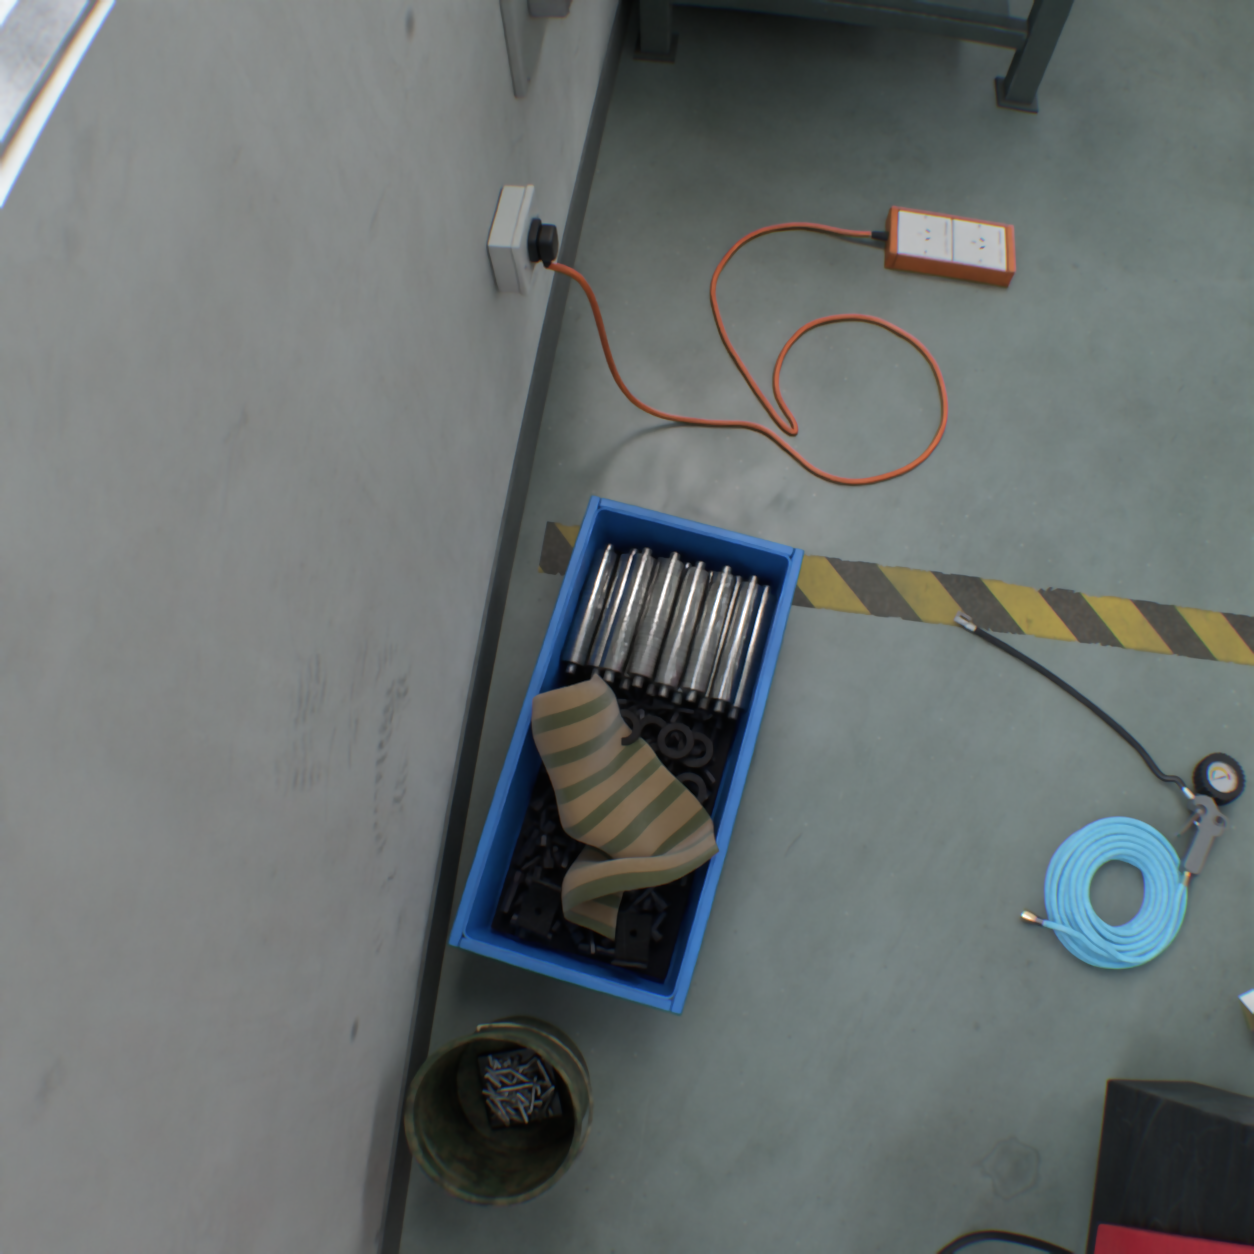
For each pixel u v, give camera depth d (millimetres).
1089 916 1142
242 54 437
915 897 1186
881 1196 1074
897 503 1347
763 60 1610
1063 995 1142
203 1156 539
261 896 615
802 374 1410
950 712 1257
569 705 1092
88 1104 410
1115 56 1626
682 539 1229
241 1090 596
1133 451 1368
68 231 338
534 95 1064
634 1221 1072
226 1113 573
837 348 1423
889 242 1440
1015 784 1226
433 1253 1060
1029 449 1370
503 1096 1092
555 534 1338
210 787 529
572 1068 1015
